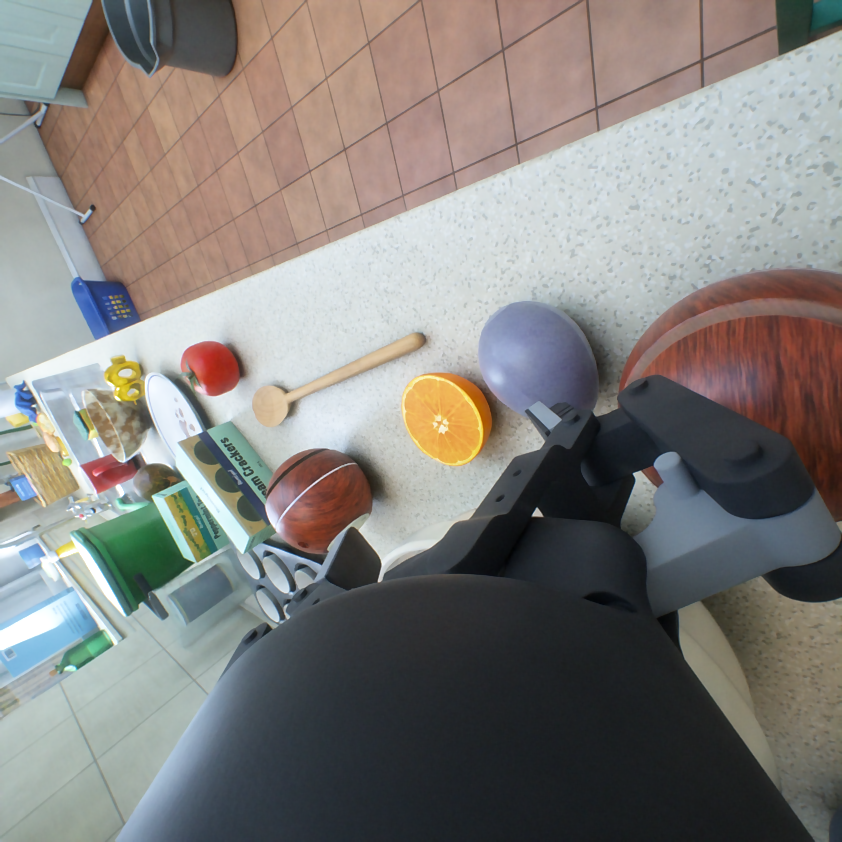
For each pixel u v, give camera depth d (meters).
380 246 0.310
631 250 0.214
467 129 1.121
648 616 0.056
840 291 0.128
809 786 0.269
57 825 0.559
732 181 0.181
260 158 1.641
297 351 0.427
